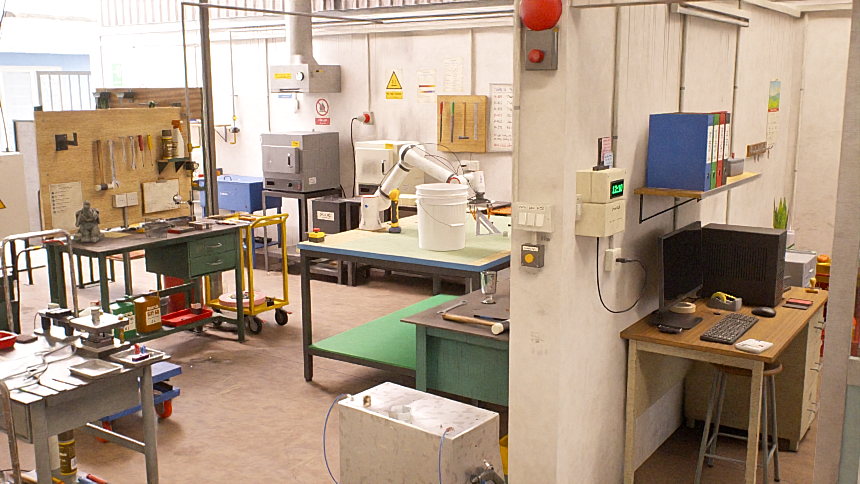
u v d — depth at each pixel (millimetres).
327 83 8073
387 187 5573
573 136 2839
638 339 3606
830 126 5836
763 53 5205
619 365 3687
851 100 2394
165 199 5989
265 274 8214
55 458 3665
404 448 2478
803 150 5958
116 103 7455
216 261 5778
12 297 5301
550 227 2829
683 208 4208
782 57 5628
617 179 3132
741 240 4050
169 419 4643
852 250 2452
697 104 4228
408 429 2455
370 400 2594
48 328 3673
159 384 4650
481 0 7282
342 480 2670
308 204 8722
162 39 9565
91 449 4262
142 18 9968
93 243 5220
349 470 2642
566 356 2970
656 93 3733
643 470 4004
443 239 4810
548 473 3020
